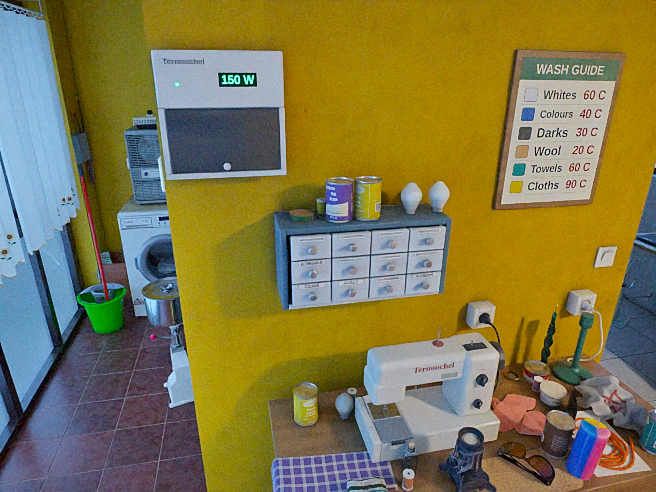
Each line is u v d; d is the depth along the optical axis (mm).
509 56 1241
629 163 1466
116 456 2134
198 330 1344
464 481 1097
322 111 1185
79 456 2129
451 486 1136
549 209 1463
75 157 3090
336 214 1158
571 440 1240
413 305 1484
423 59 1192
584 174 1426
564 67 1275
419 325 1521
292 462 1204
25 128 2343
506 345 1646
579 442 1135
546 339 1556
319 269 1155
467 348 1220
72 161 3103
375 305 1451
